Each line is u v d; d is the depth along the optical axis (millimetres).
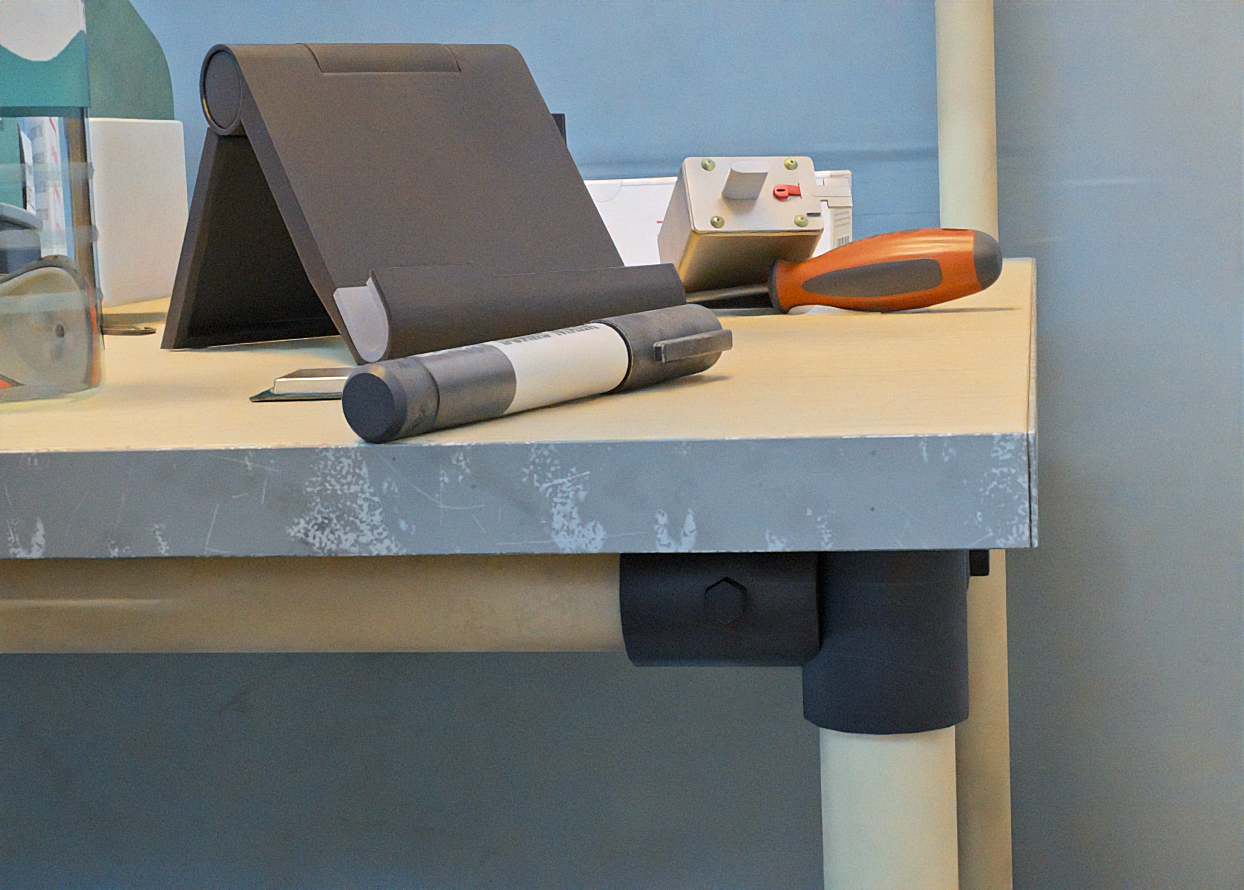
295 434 475
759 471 444
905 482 439
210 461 463
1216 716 1194
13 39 536
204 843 1299
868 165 1193
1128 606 1195
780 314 782
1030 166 1179
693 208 770
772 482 444
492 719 1261
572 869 1263
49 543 471
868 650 469
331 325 751
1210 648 1190
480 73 716
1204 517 1184
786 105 1197
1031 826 1217
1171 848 1205
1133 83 1166
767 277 779
